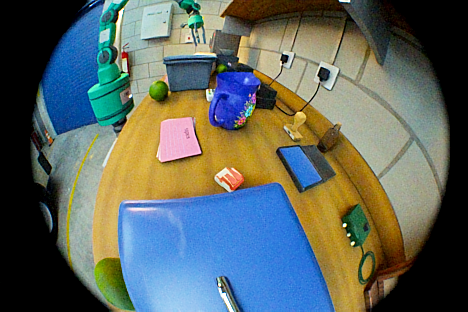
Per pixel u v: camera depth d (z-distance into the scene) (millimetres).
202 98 398
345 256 101
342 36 183
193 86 431
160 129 236
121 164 159
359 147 237
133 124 241
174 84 386
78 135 876
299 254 64
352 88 229
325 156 299
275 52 529
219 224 77
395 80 89
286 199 104
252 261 59
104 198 103
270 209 92
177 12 732
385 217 114
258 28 615
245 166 225
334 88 289
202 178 189
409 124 78
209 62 382
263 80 651
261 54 655
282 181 215
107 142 1074
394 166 127
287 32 401
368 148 209
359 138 236
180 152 205
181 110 321
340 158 286
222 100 228
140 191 142
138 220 60
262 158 248
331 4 118
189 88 429
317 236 139
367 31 56
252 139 285
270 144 285
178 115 301
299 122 292
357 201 196
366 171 202
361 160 219
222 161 223
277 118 392
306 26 293
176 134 235
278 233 77
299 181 201
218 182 186
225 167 215
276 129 340
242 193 102
